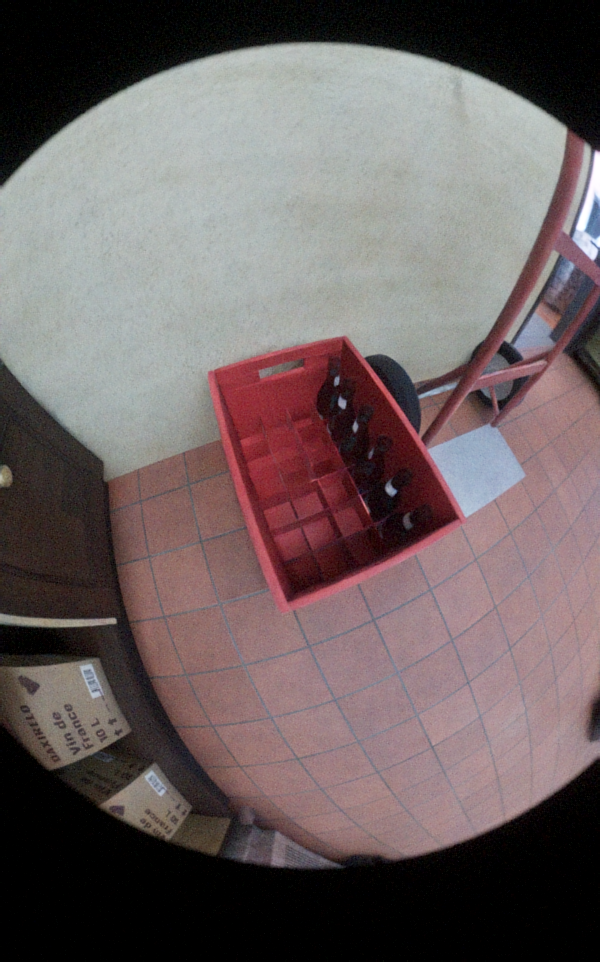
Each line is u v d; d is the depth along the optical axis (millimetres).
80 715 127
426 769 251
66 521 316
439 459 660
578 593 459
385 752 303
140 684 324
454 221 306
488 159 154
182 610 465
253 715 358
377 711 371
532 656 391
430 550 553
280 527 491
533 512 596
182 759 204
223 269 302
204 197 191
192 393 493
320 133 141
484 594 497
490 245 363
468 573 524
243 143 134
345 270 376
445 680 399
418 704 373
